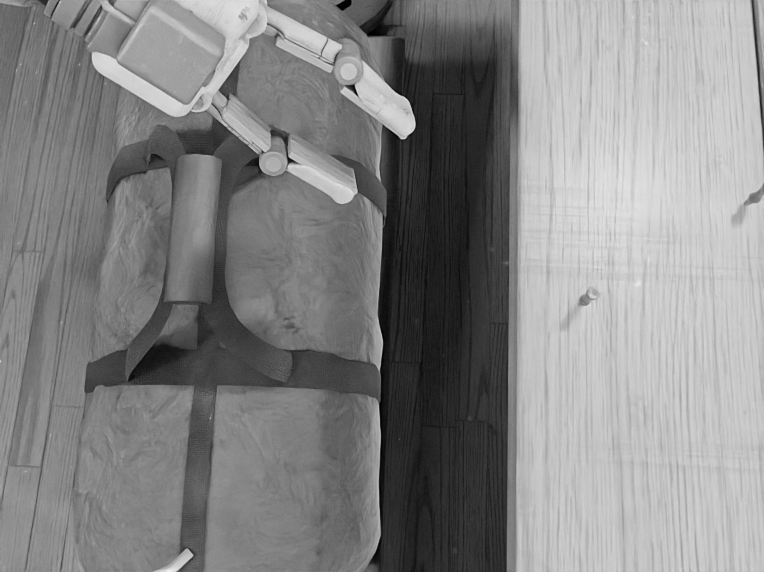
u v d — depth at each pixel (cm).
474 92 139.1
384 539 119.7
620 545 47.4
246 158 57.1
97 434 59.3
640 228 52.7
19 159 136.6
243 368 57.6
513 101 57.7
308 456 57.9
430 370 126.3
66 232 133.0
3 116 138.8
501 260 131.0
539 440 49.1
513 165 56.2
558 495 48.2
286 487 56.3
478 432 123.7
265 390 57.9
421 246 131.8
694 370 50.1
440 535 119.7
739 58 55.9
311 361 59.5
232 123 37.5
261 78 64.3
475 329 128.0
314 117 64.6
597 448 48.9
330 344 61.2
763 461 48.6
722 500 48.1
